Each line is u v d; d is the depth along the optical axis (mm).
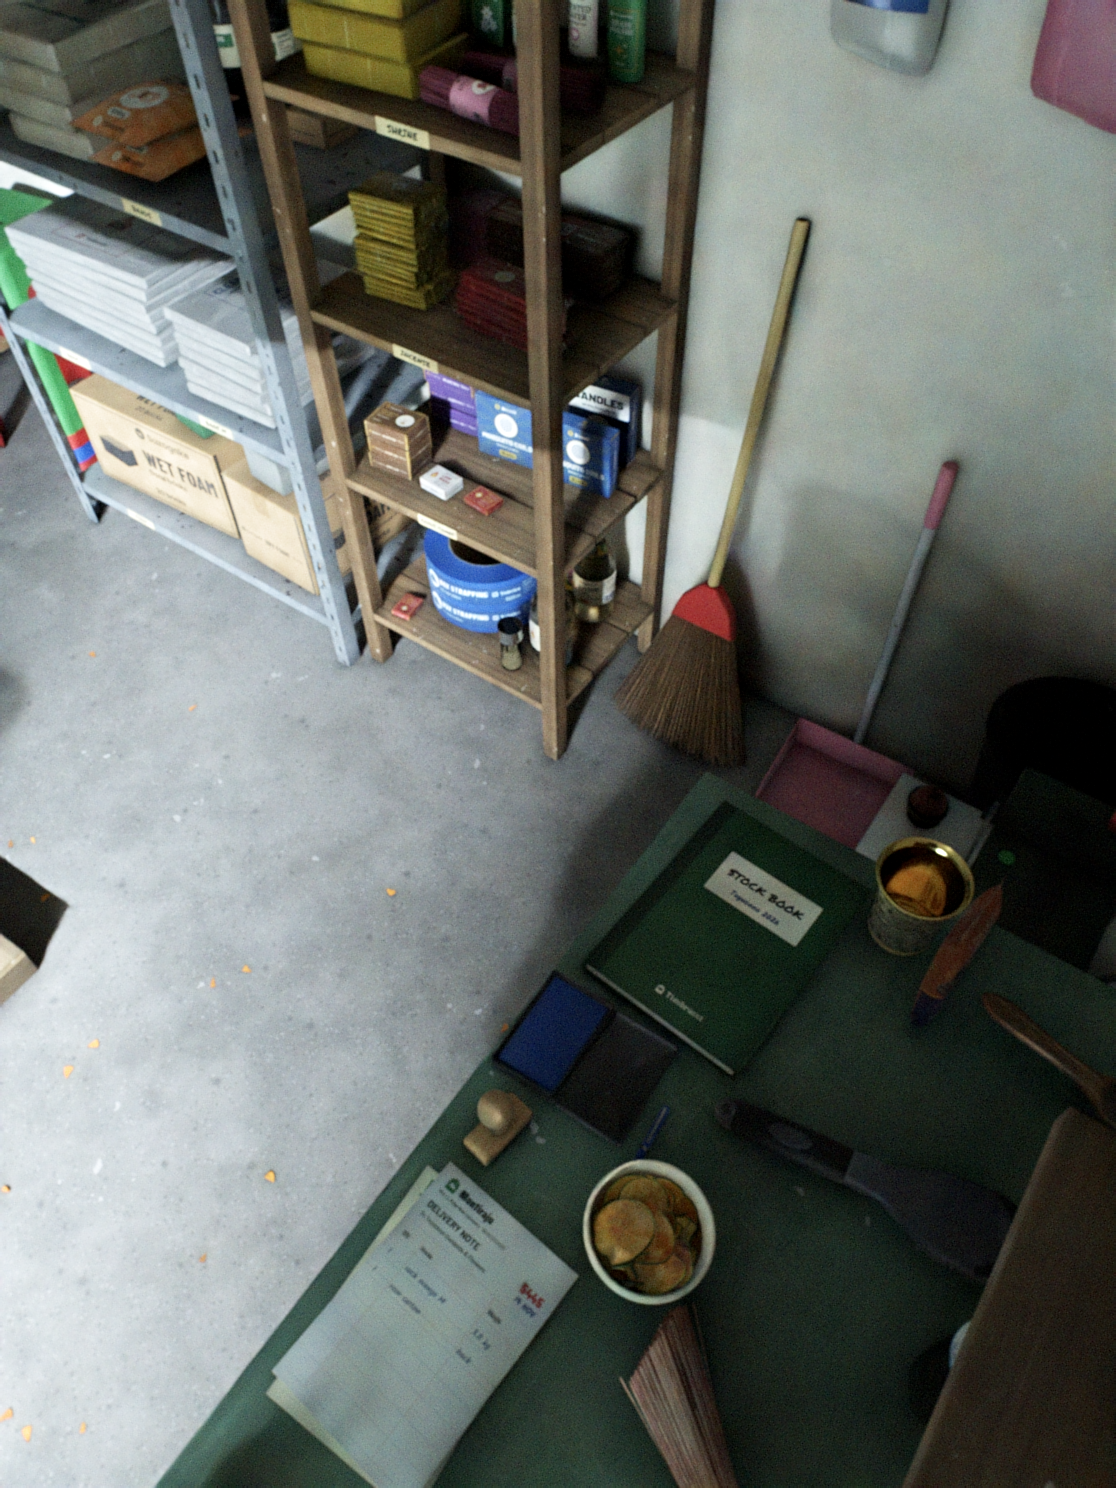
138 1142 1760
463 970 1947
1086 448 1553
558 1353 867
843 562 1962
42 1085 1821
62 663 2427
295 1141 1759
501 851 2105
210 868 2086
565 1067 1000
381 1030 1877
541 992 1053
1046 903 1373
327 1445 827
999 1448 359
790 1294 892
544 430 1603
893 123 1417
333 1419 836
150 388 2128
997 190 1396
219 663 2423
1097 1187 410
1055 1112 984
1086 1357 375
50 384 2655
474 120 1381
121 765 2245
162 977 1943
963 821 1710
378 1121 1779
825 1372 857
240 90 1914
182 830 2142
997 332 1518
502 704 2341
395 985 1930
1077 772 1907
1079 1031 1033
